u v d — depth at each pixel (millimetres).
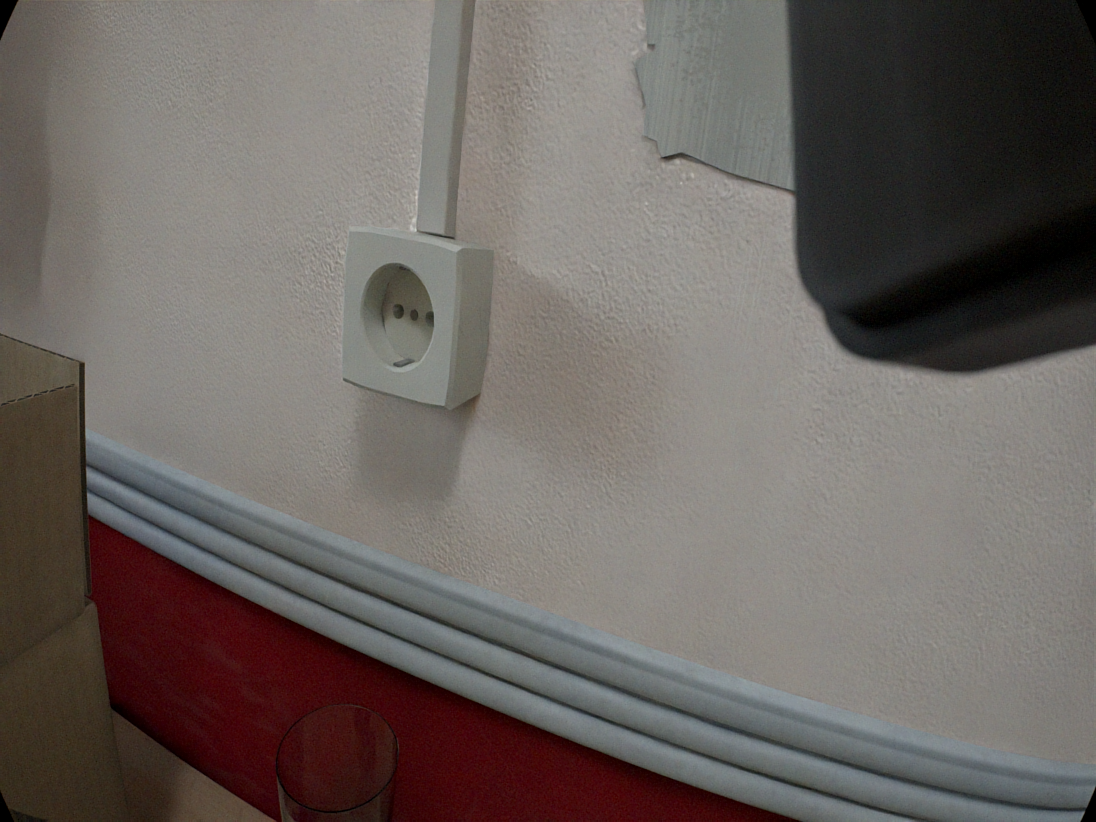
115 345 374
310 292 317
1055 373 217
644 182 255
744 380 258
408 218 292
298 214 311
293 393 333
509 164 272
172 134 328
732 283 252
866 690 265
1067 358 215
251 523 346
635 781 311
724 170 243
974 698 250
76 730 241
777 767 273
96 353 382
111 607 429
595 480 287
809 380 250
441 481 313
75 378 231
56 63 352
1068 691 234
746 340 255
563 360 281
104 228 359
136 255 354
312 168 303
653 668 285
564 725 304
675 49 240
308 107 298
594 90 255
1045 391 220
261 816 380
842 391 246
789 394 253
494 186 276
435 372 255
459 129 270
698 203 250
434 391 257
